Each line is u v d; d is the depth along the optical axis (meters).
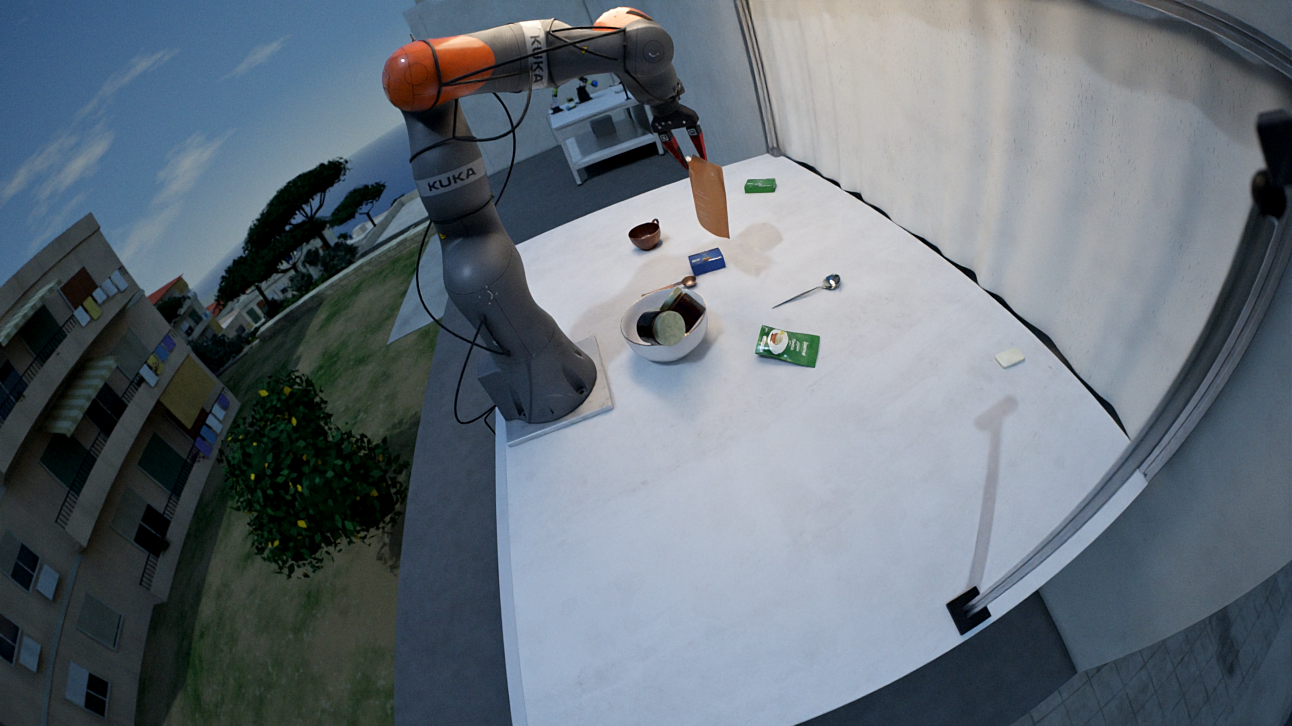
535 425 1.049
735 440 0.867
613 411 1.025
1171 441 0.368
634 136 4.373
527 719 0.603
